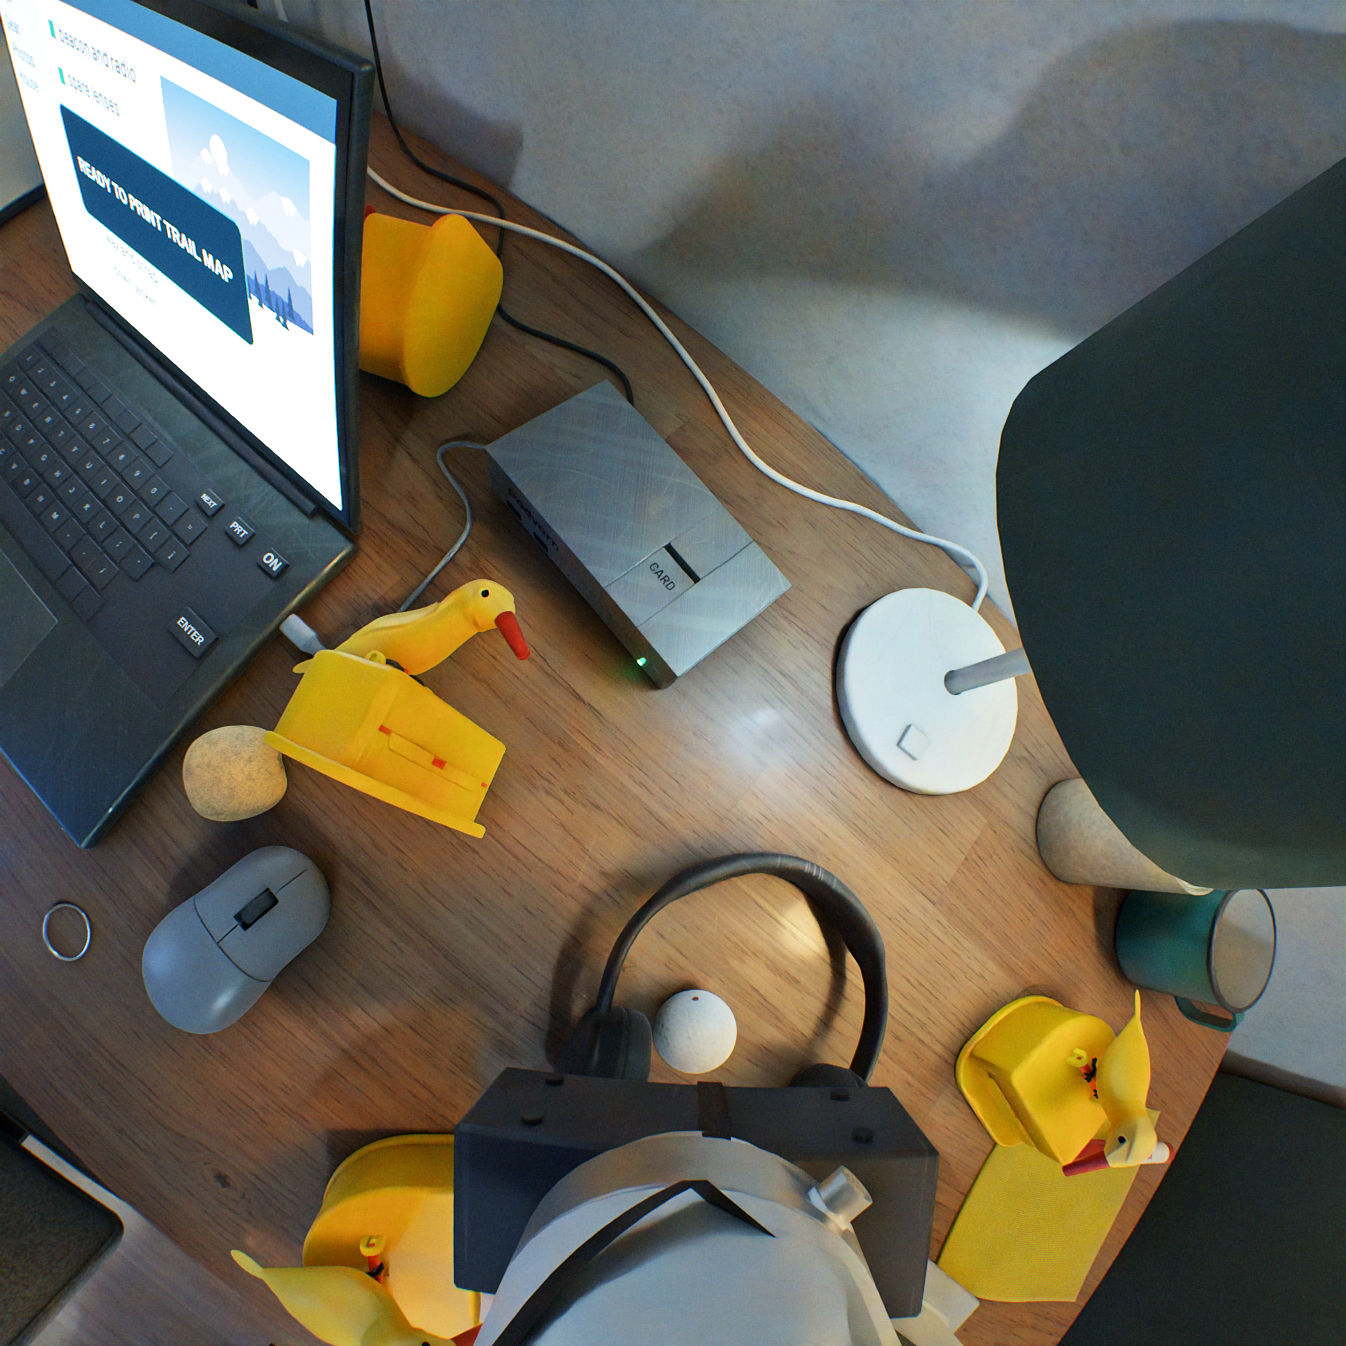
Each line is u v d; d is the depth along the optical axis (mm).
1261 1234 443
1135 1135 225
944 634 354
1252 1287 406
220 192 164
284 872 251
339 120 125
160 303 238
